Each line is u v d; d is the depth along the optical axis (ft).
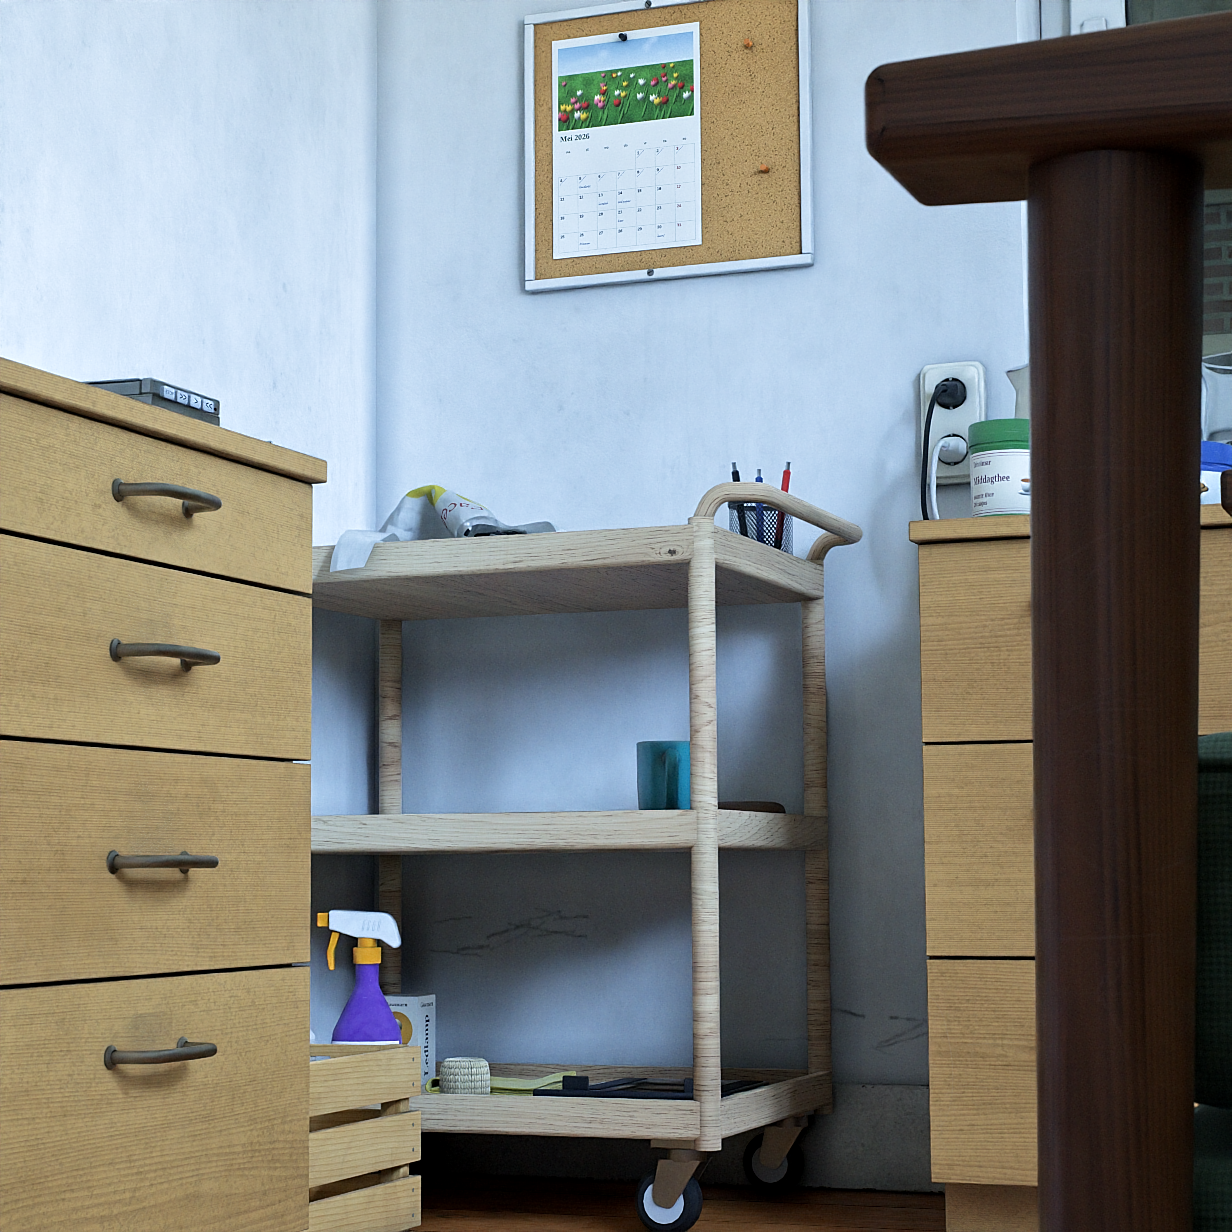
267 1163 7.337
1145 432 1.873
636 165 11.006
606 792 10.830
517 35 11.318
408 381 11.352
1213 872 1.962
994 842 8.595
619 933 10.749
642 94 11.027
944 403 10.369
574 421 11.044
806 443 10.654
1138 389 1.876
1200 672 8.401
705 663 9.031
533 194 11.161
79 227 9.186
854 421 10.587
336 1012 10.792
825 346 10.663
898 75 1.932
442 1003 11.011
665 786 9.320
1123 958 1.844
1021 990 8.515
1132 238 1.885
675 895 10.675
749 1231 9.097
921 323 10.522
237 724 7.284
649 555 9.141
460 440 11.233
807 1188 10.301
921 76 1.924
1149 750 1.856
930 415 10.072
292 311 10.694
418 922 11.088
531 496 11.084
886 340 10.570
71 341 9.104
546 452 11.078
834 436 10.612
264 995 7.363
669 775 9.206
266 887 7.402
